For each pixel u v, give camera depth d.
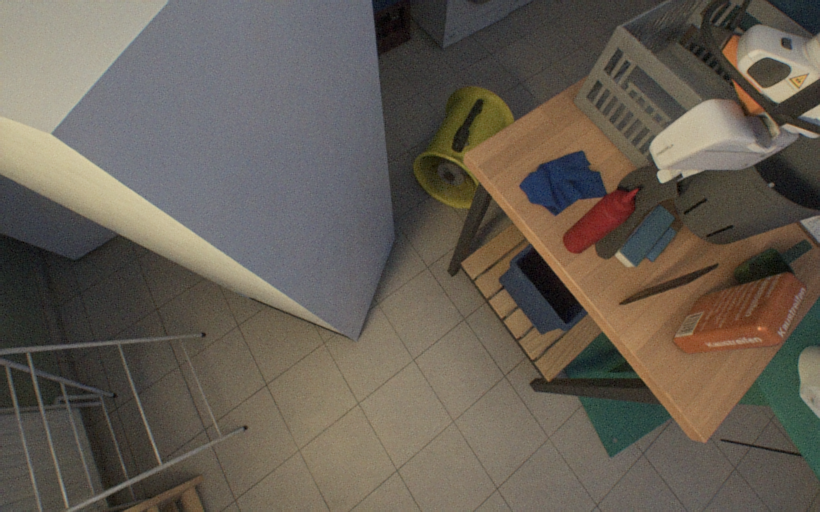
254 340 1.422
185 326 1.433
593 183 0.736
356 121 0.678
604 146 0.776
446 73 1.999
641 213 0.520
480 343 1.448
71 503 0.974
